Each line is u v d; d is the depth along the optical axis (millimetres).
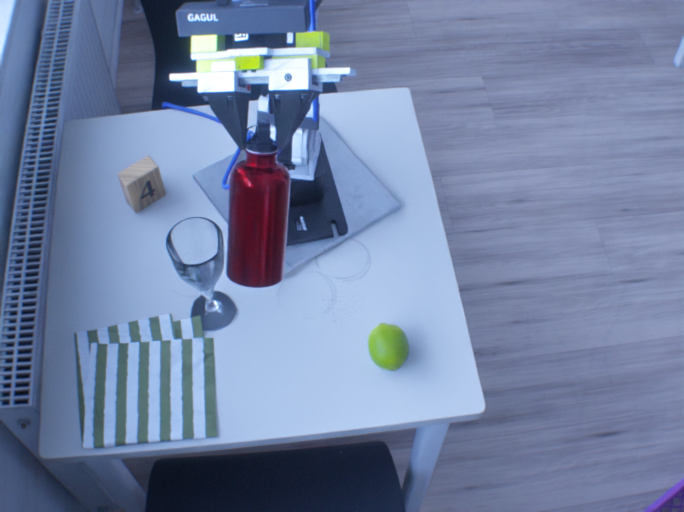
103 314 1169
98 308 1175
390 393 1106
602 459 1814
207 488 1327
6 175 1401
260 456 1369
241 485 1333
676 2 2749
